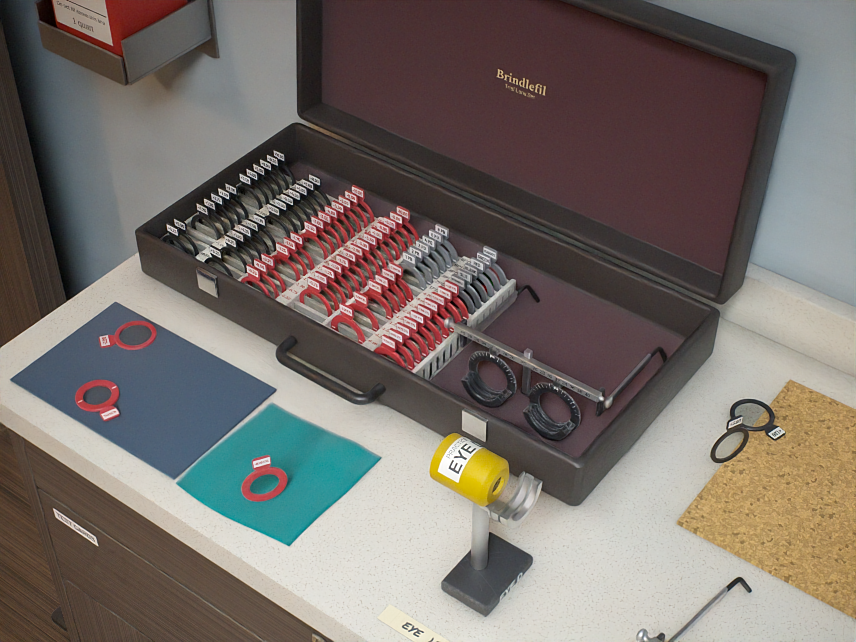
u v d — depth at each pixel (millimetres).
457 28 1289
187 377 1225
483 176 1351
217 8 1528
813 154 1153
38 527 1388
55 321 1284
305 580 1063
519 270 1323
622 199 1266
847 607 1040
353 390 1217
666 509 1116
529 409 1159
